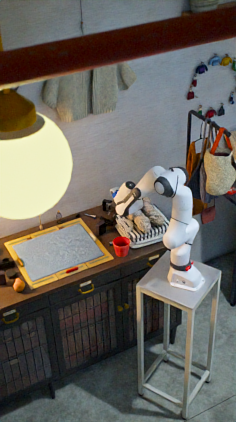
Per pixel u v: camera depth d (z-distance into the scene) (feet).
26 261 11.331
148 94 12.272
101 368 13.201
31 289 10.649
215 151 11.535
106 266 11.143
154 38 2.552
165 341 12.850
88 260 11.278
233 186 13.624
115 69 11.229
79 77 10.947
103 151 12.464
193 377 12.877
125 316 12.145
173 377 12.900
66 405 12.382
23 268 11.169
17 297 10.493
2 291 10.650
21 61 2.307
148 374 12.464
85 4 10.514
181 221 9.688
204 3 11.250
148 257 11.536
